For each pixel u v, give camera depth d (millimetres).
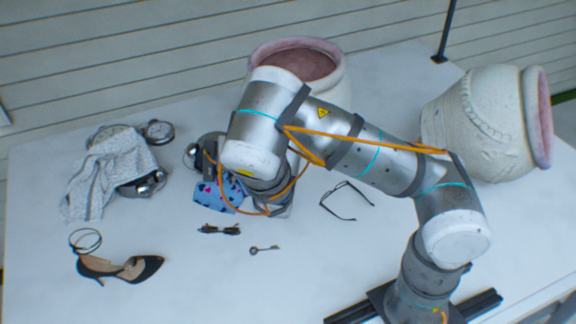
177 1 1707
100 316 1108
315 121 706
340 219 1326
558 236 1264
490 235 735
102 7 1611
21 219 1347
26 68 1644
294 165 1071
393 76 1903
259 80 696
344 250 1243
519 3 2485
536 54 2867
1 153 1828
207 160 1233
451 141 1292
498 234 1274
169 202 1388
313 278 1178
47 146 1600
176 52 1846
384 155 737
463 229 720
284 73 697
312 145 716
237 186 1395
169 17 1736
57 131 1865
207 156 1196
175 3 1709
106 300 1141
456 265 794
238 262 1220
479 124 1198
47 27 1580
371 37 2216
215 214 1349
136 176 1383
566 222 1301
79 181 1409
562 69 3108
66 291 1162
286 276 1184
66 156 1558
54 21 1577
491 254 1224
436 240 742
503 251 1230
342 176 1460
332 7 2008
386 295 1075
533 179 1434
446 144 1316
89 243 1276
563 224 1296
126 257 1238
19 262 1231
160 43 1792
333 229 1298
